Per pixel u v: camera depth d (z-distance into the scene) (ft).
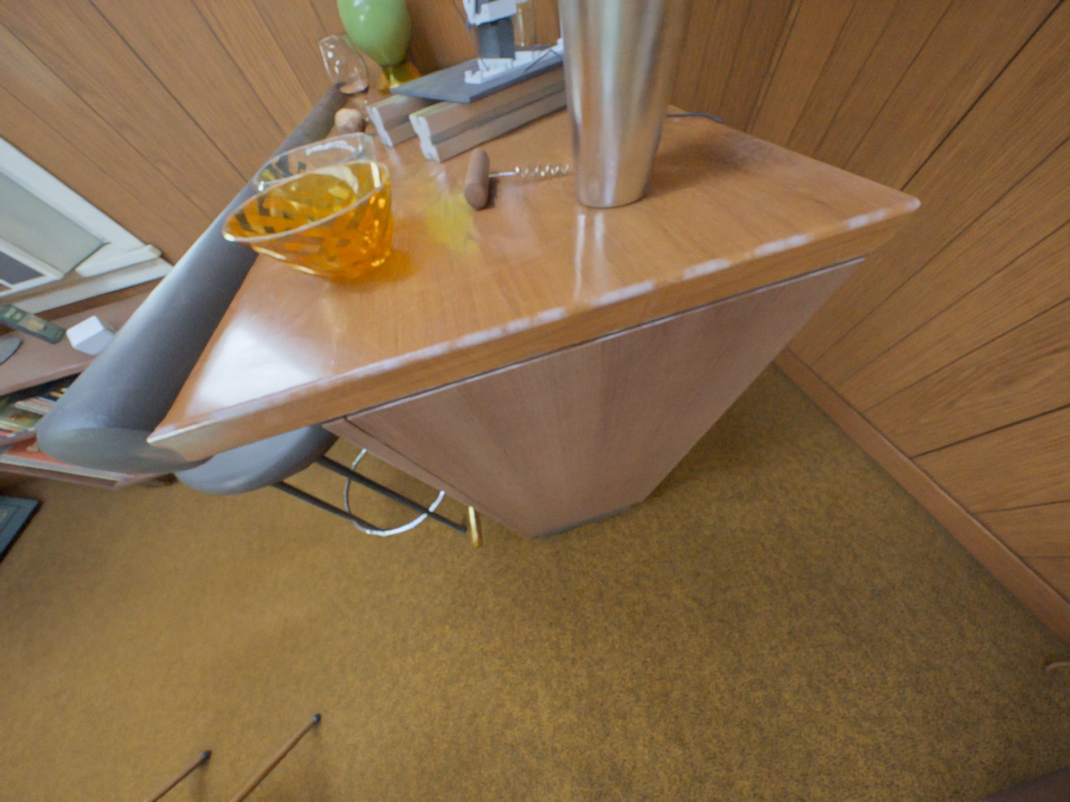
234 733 2.758
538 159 0.976
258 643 3.143
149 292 3.164
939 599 2.556
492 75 1.091
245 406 0.523
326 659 2.973
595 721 2.455
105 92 2.136
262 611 3.313
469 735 2.520
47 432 0.466
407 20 1.948
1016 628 2.395
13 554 4.231
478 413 0.744
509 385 0.680
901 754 2.137
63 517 4.468
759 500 3.192
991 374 2.264
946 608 2.519
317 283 0.728
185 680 3.053
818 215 0.579
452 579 3.208
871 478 3.150
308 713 2.759
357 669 2.890
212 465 1.527
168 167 2.517
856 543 2.859
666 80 0.536
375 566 3.402
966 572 2.627
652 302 0.580
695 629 2.684
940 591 2.583
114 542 4.094
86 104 2.155
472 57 2.476
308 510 3.925
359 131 1.434
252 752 2.665
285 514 3.943
